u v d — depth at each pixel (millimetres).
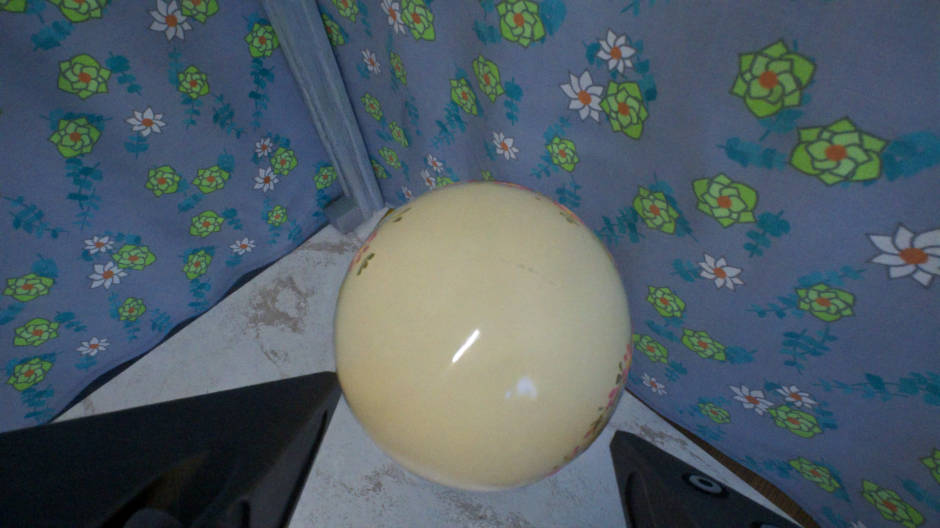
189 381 443
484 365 64
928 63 137
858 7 140
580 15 217
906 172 160
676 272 270
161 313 461
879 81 147
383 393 69
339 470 386
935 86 140
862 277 196
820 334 230
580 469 373
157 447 61
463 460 68
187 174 405
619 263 309
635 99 225
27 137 312
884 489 272
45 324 391
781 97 171
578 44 228
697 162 214
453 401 64
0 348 377
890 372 219
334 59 402
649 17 195
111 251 393
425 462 71
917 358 206
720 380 308
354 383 75
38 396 415
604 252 88
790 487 343
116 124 352
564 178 301
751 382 290
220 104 387
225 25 364
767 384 281
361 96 433
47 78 308
